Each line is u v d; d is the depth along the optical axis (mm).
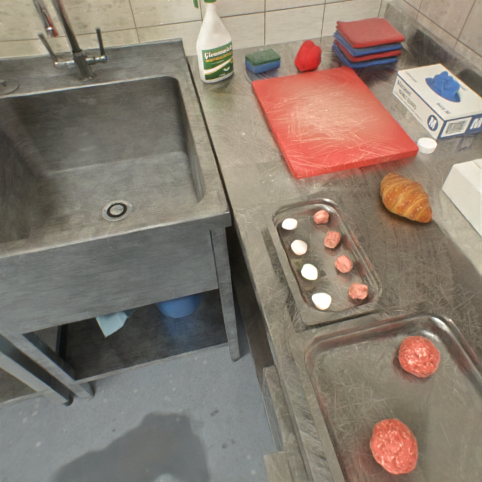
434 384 559
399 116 994
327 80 1082
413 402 544
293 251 710
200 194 1060
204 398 1402
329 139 909
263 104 1013
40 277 811
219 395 1407
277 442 641
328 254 713
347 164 854
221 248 917
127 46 1164
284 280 681
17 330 935
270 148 925
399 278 678
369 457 503
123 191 1243
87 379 1273
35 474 1280
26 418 1382
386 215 775
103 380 1454
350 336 588
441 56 1076
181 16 1155
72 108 1172
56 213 1186
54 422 1368
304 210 765
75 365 1294
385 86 1089
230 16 1189
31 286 826
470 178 738
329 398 550
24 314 894
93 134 1249
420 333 609
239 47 1268
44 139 1222
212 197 823
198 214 789
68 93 1138
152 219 785
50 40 1121
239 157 906
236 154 914
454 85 914
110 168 1318
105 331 1368
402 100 1027
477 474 495
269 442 1305
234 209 797
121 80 1151
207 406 1384
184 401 1397
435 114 910
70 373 1237
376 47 1128
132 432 1337
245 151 920
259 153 914
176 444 1309
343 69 1119
